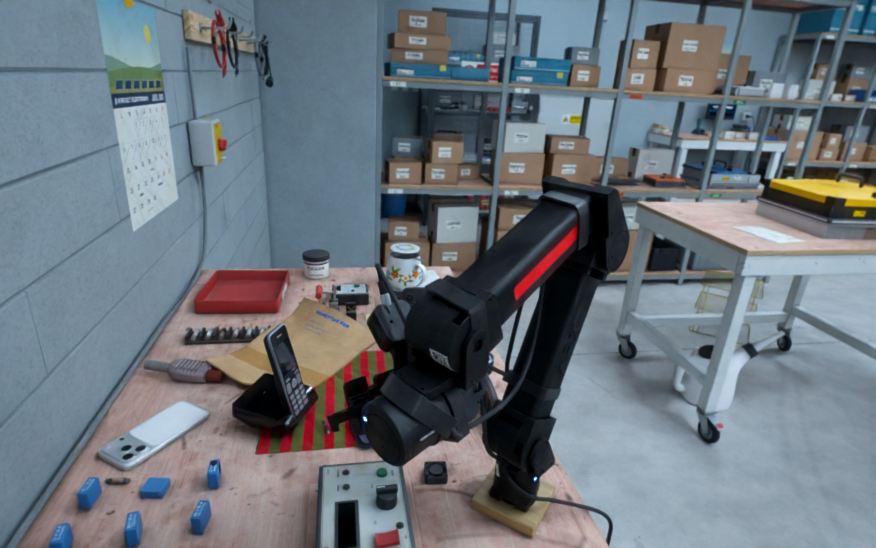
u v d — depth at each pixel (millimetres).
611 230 572
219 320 1155
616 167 3606
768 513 1725
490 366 601
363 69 2653
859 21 4926
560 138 3273
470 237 3395
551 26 4881
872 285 3921
